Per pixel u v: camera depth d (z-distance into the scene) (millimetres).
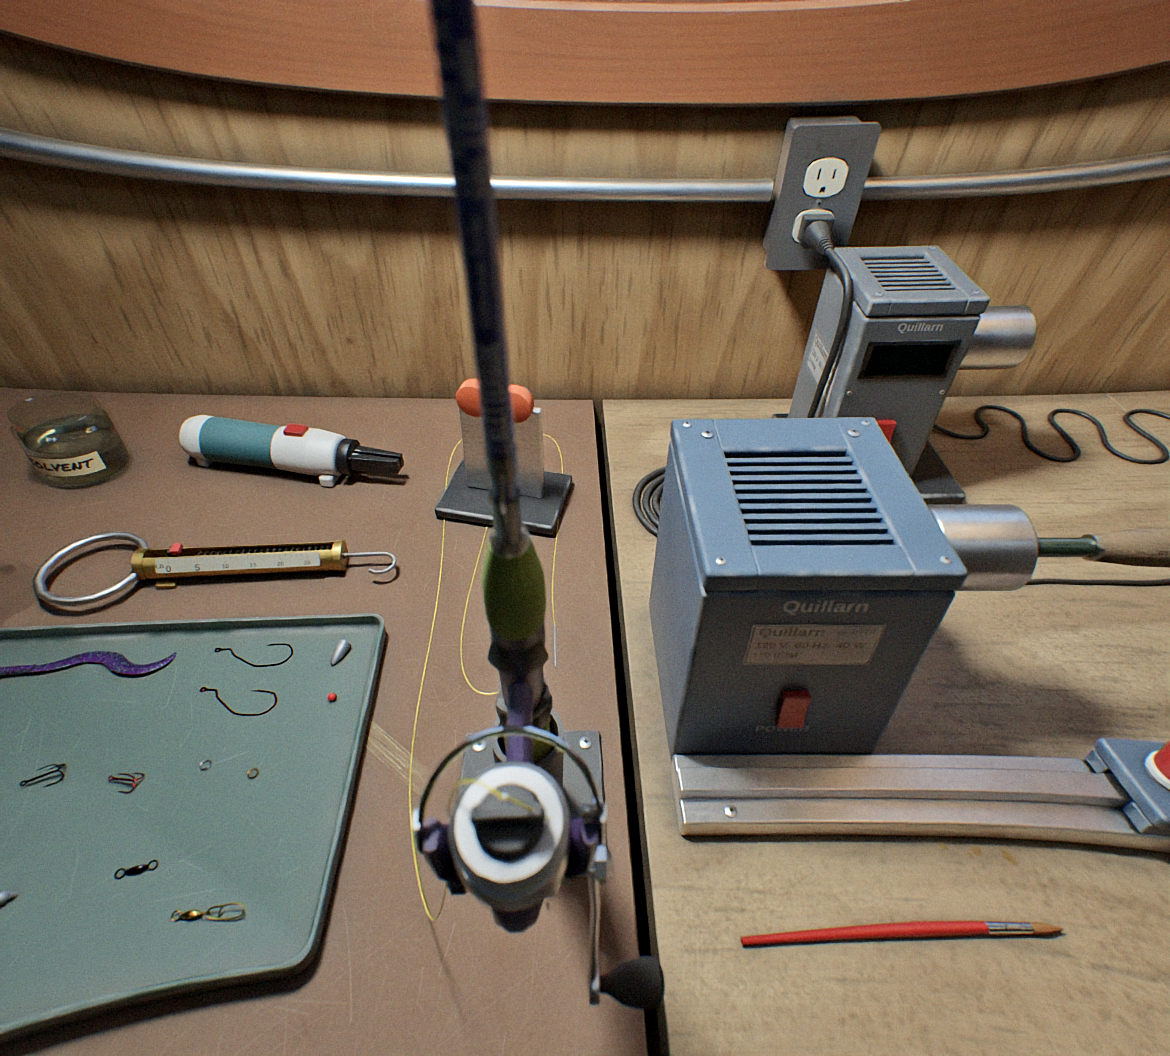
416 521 651
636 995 283
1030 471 729
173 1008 385
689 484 412
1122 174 670
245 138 637
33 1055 380
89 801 455
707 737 457
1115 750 460
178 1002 387
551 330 758
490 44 585
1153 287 764
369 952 398
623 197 653
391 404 790
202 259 701
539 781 236
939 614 385
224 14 576
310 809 450
